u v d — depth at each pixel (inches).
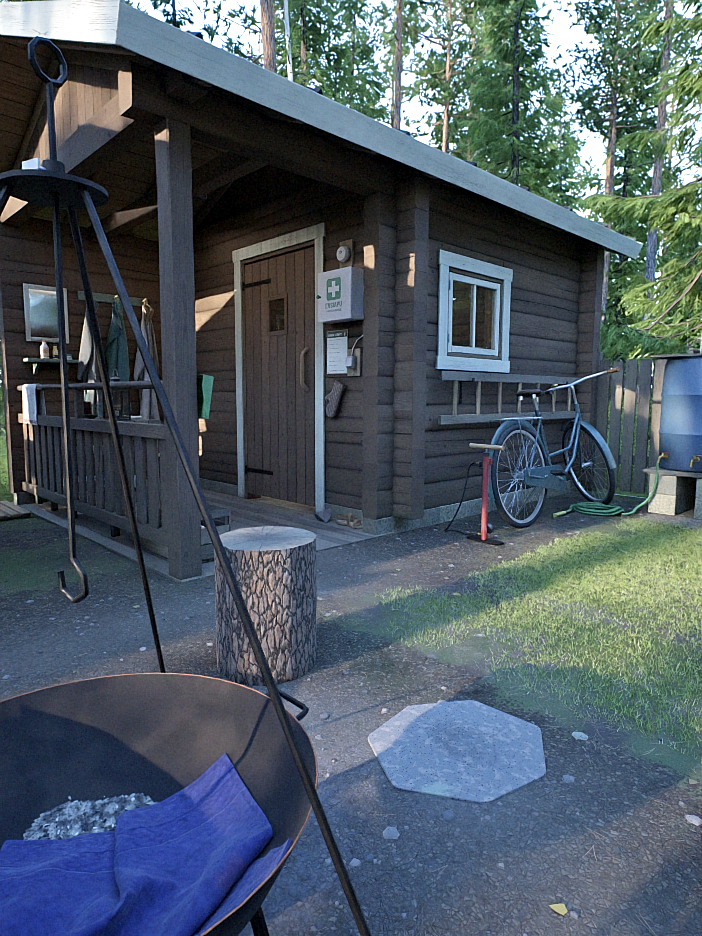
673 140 384.40
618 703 66.98
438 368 157.27
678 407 170.98
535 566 121.34
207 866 32.34
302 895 41.30
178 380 107.26
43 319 186.31
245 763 38.55
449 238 157.23
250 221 185.03
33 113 153.51
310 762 33.50
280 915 39.72
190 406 109.30
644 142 375.18
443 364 158.60
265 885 24.97
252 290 187.07
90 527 154.78
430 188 150.22
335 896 41.22
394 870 43.46
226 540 74.08
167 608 96.85
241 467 197.90
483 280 169.30
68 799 37.86
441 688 70.52
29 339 183.68
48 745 39.83
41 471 173.77
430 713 64.50
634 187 888.43
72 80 134.75
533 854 45.03
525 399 190.81
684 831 47.52
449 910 40.10
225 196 197.77
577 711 65.40
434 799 51.15
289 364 176.26
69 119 137.74
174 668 75.52
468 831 47.39
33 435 176.71
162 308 107.77
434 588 107.25
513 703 67.17
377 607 97.54
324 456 167.67
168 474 111.09
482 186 144.55
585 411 211.78
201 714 41.77
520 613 94.40
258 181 184.34
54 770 38.90
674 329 337.56
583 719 63.83
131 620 91.60
